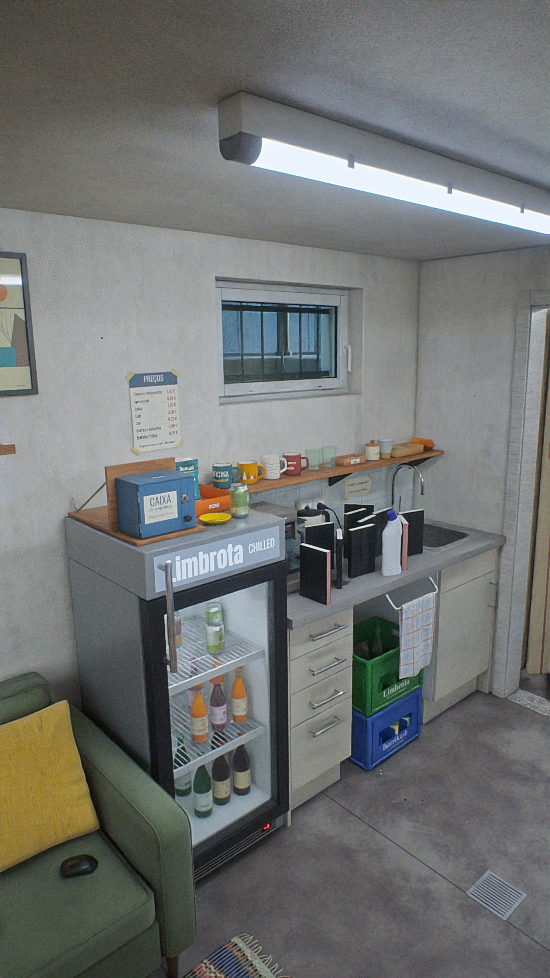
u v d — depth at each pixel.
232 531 2.023
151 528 1.915
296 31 0.904
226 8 0.839
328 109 1.205
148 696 1.939
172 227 2.338
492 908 2.096
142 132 1.316
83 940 1.554
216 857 2.239
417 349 3.460
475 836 2.414
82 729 2.126
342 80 1.074
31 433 2.137
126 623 1.977
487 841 2.388
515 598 3.272
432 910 2.094
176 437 2.517
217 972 1.887
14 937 1.539
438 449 3.453
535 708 3.264
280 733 2.312
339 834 2.439
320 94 1.133
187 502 1.988
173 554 1.883
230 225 2.320
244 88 1.102
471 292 3.161
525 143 1.419
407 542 2.720
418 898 2.142
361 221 2.282
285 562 2.195
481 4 0.835
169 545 1.882
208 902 2.141
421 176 1.462
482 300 3.123
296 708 2.401
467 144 1.424
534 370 3.042
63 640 2.330
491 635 3.350
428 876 2.233
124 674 2.048
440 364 3.362
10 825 1.728
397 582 2.642
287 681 2.295
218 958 1.932
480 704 3.318
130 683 2.024
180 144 1.398
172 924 1.747
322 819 2.520
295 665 2.361
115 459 2.359
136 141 1.372
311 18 0.868
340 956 1.938
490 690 3.433
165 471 2.058
